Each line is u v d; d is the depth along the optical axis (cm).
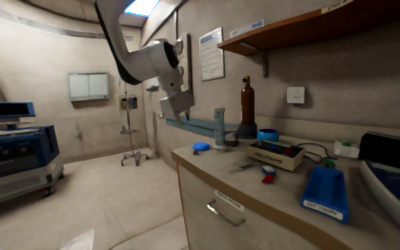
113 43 29.4
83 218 102.5
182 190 64.1
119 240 85.9
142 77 37.7
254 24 61.0
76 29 202.2
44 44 178.8
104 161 236.3
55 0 163.5
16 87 166.5
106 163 228.5
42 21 176.4
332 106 56.9
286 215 23.0
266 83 84.9
